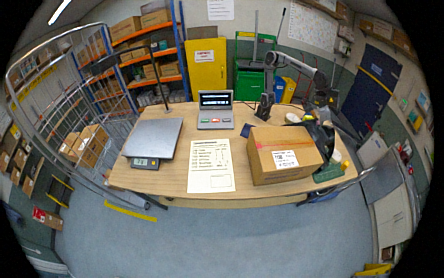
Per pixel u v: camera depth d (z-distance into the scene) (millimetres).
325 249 677
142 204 1080
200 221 1125
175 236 1013
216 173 563
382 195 498
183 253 894
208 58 1625
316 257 655
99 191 1275
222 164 592
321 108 408
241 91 1965
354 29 691
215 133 728
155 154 585
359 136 1432
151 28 1152
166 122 737
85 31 994
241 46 1776
